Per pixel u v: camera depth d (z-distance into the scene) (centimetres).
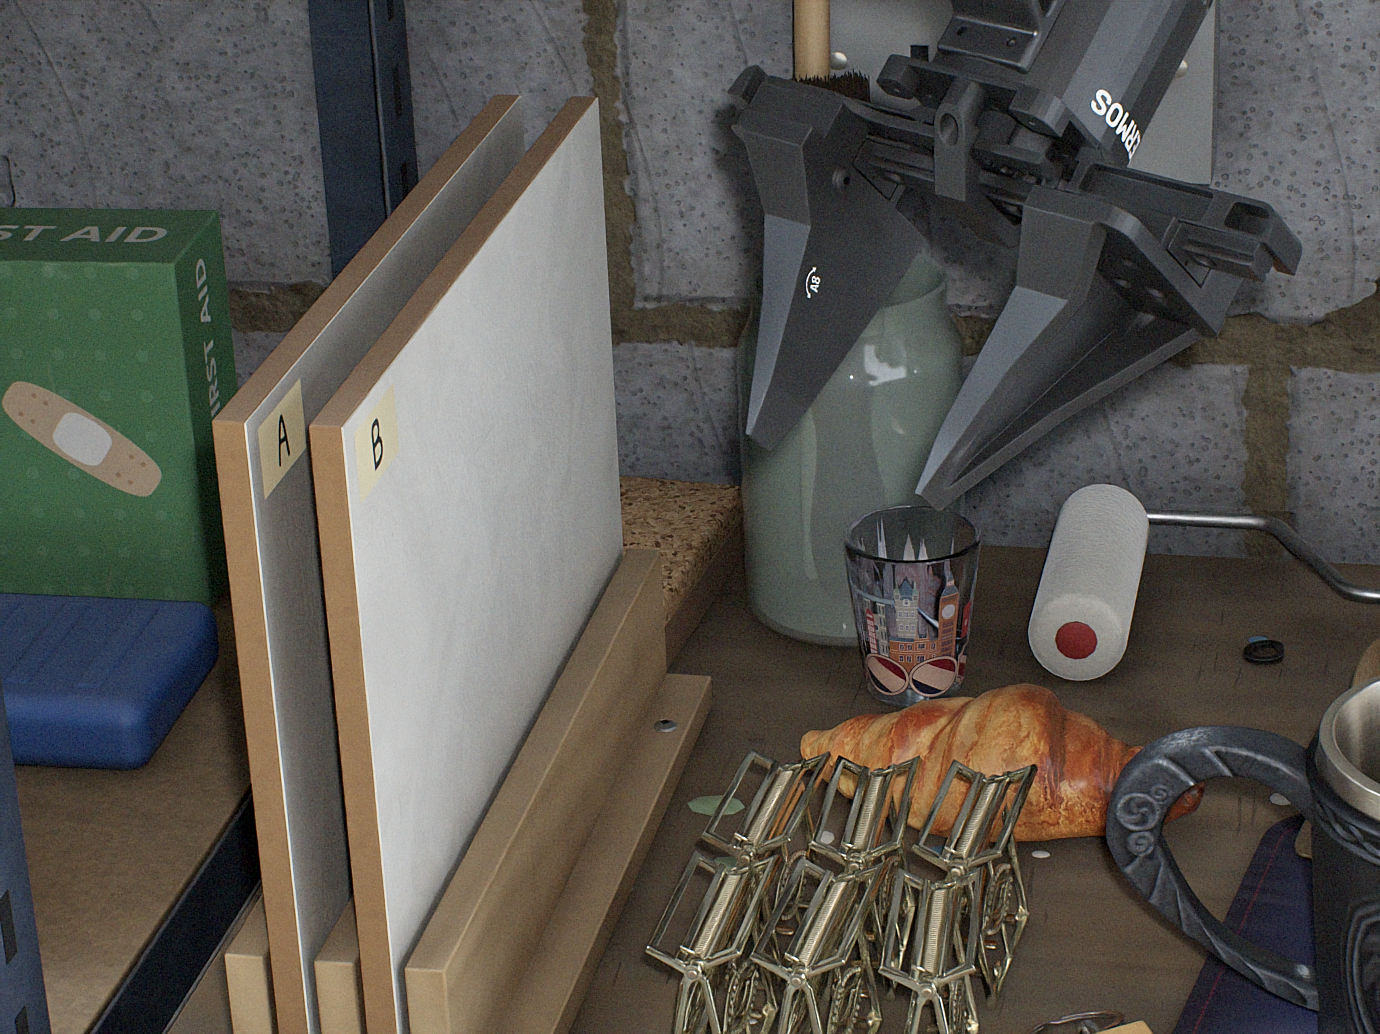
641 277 128.7
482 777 99.6
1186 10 84.6
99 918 106.4
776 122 86.2
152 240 123.2
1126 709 116.3
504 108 108.8
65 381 123.5
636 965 102.5
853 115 86.5
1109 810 94.2
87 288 121.8
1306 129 120.8
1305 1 118.9
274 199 130.5
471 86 126.9
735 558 127.5
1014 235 85.9
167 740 117.2
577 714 105.0
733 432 130.6
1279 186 121.9
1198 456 126.9
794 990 92.7
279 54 128.0
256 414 86.1
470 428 96.4
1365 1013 92.2
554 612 107.2
